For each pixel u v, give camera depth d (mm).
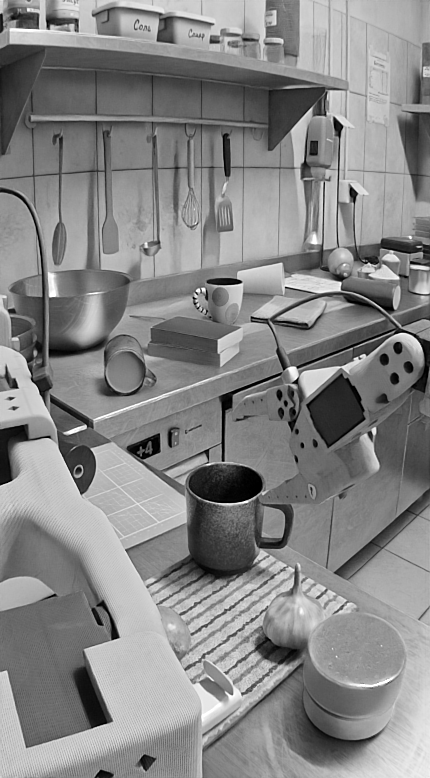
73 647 116
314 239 2163
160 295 1767
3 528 165
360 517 1839
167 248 1778
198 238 1857
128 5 1202
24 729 96
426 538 2180
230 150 1762
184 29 1343
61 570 157
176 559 641
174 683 101
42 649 115
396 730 425
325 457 335
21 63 1174
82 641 118
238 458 1314
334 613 552
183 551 655
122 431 1027
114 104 1516
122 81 1513
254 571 615
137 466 827
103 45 1152
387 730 426
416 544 2148
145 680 102
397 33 2407
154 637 112
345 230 2432
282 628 493
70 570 154
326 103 2045
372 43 2284
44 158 1415
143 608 129
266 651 509
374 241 2621
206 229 1872
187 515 605
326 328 1488
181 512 722
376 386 289
